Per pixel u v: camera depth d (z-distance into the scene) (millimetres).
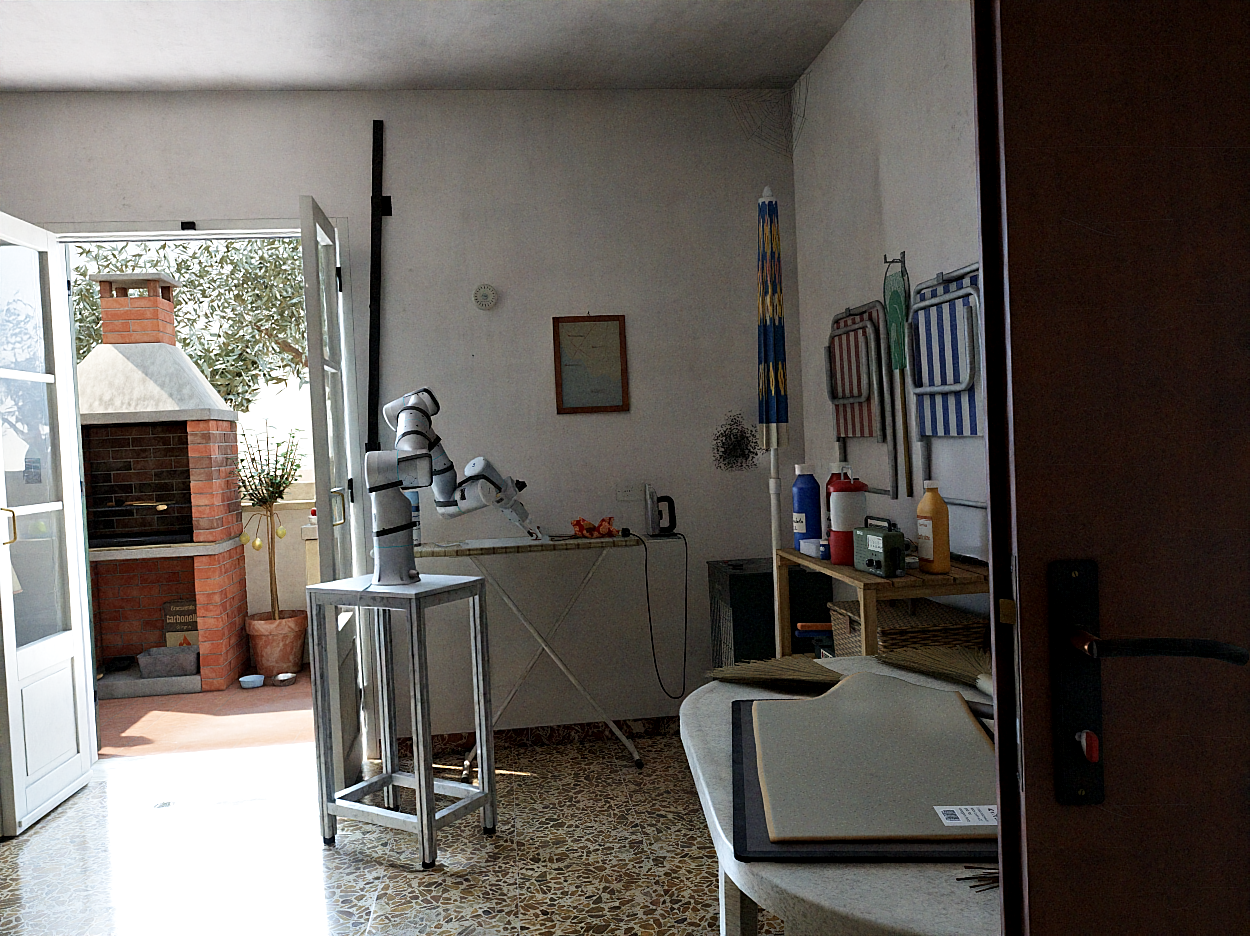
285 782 3844
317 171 3995
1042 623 918
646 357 4175
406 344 4056
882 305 3269
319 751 3223
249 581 5945
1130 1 891
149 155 3917
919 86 2970
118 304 5509
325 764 3213
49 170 3875
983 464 2692
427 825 2991
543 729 4157
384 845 3194
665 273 4174
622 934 2555
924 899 1162
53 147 3875
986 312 940
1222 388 898
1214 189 892
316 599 3189
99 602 5741
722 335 4210
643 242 4159
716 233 4195
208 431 5347
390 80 3910
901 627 2555
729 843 1344
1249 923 915
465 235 4072
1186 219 895
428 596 3018
